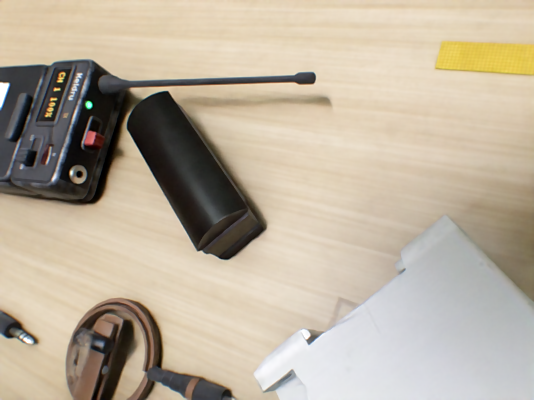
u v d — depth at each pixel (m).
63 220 0.224
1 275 0.230
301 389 0.142
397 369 0.124
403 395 0.122
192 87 0.217
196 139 0.182
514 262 0.141
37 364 0.204
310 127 0.185
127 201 0.211
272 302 0.169
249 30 0.213
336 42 0.192
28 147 0.207
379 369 0.126
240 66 0.209
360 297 0.157
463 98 0.163
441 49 0.172
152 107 0.191
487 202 0.150
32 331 0.211
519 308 0.117
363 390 0.126
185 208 0.170
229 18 0.221
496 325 0.118
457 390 0.117
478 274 0.123
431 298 0.126
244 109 0.201
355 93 0.181
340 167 0.174
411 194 0.160
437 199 0.156
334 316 0.158
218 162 0.187
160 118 0.188
